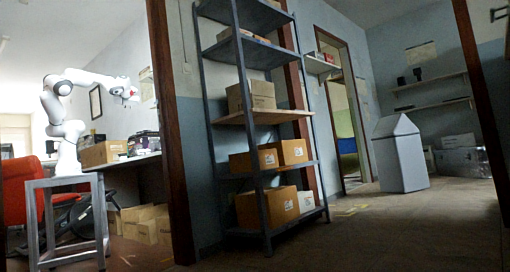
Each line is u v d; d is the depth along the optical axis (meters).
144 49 3.602
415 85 4.573
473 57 1.634
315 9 3.715
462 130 4.250
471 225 1.665
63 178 1.743
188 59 1.961
